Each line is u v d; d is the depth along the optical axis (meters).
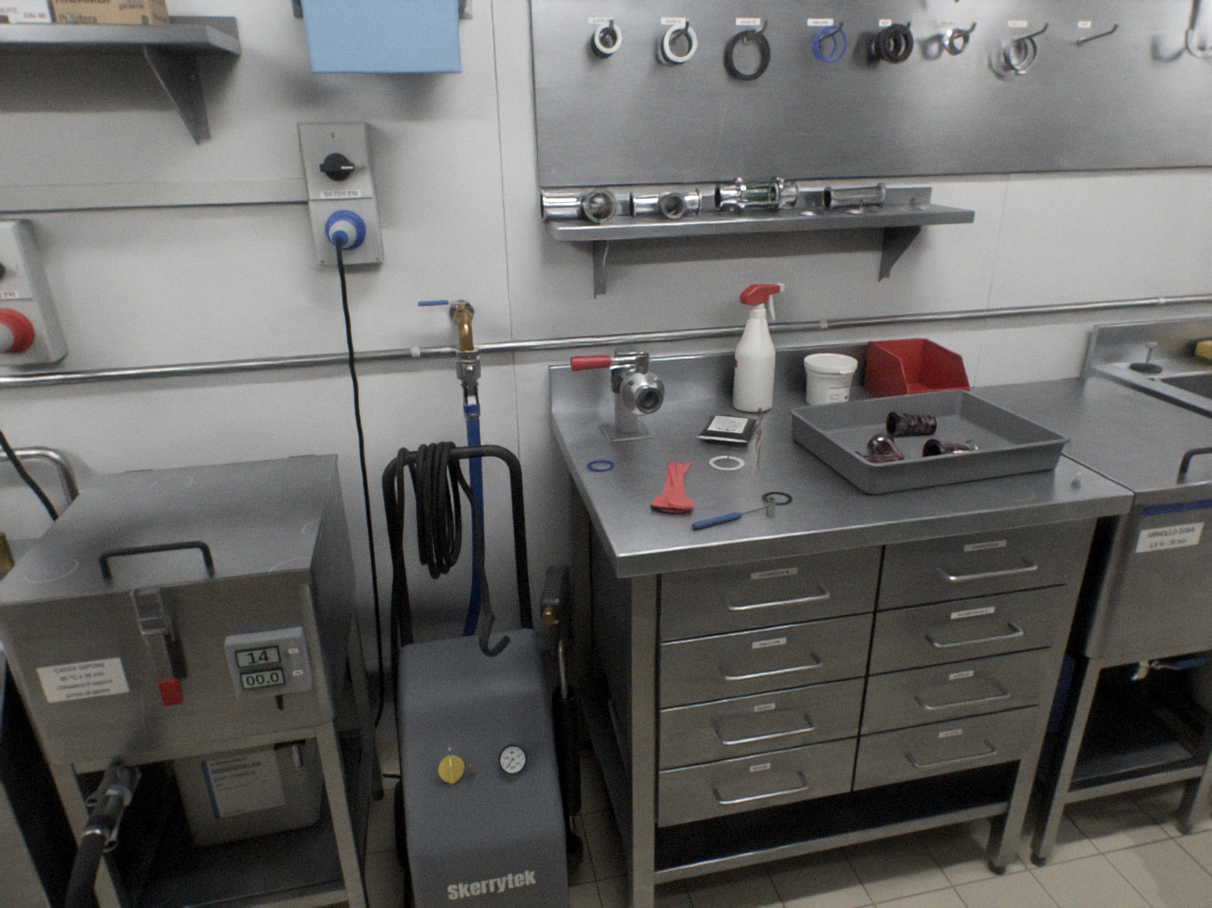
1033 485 1.368
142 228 1.485
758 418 1.391
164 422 1.621
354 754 1.778
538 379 1.755
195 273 1.532
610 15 1.504
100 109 1.403
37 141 1.401
